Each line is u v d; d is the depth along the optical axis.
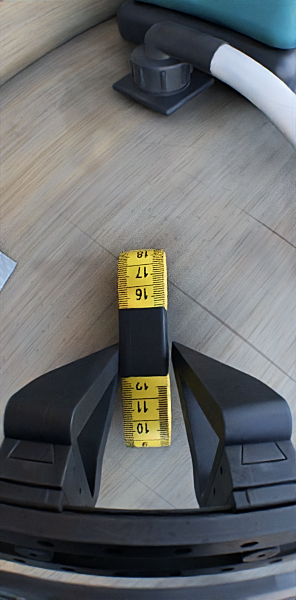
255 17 0.120
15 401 0.068
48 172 0.184
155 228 0.168
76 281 0.163
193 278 0.160
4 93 0.213
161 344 0.124
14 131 0.198
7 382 0.151
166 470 0.136
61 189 0.179
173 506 0.131
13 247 0.171
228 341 0.151
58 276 0.165
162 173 0.177
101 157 0.184
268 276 0.158
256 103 0.140
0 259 0.168
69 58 0.219
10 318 0.160
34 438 0.065
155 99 0.180
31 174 0.185
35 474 0.057
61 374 0.090
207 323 0.153
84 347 0.154
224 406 0.071
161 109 0.178
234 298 0.156
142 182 0.177
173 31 0.134
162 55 0.155
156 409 0.121
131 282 0.130
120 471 0.137
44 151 0.189
